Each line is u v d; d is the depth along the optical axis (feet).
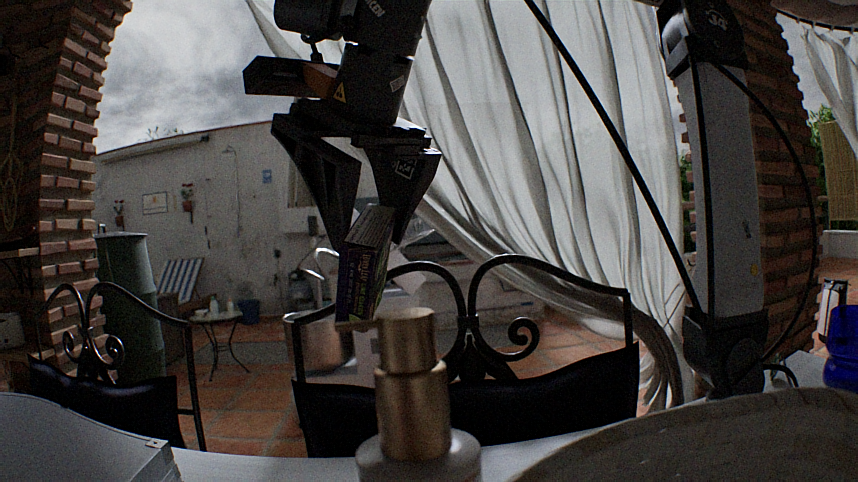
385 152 1.237
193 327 17.125
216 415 8.223
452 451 0.641
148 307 2.054
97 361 1.985
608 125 1.015
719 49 0.946
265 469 1.483
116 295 5.066
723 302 1.016
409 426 0.614
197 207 19.285
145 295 5.538
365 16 1.125
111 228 19.047
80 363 1.970
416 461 0.615
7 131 3.027
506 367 2.065
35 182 3.048
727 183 1.029
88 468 0.784
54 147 3.386
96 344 4.185
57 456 0.784
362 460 0.635
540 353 11.385
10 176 2.893
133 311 5.281
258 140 19.355
